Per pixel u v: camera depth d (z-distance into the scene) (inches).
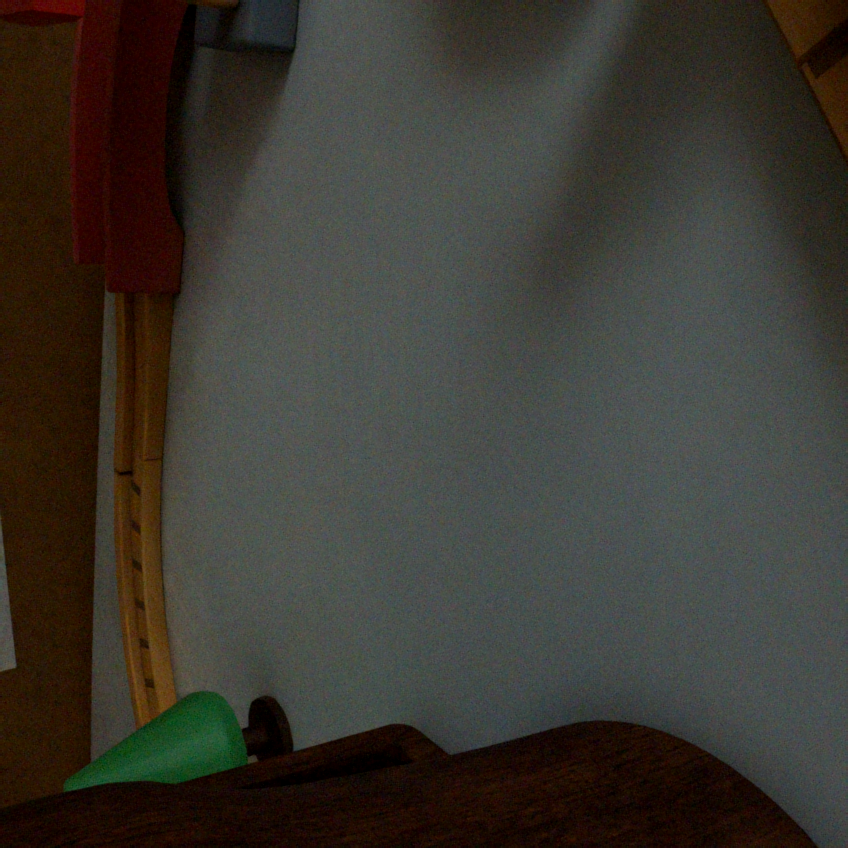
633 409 6.85
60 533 19.22
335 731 11.09
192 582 14.56
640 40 6.48
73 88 13.52
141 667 15.97
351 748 9.04
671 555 6.67
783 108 5.62
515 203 7.71
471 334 8.33
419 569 9.33
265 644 12.51
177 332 14.18
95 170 14.16
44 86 15.62
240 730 11.51
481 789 5.63
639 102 6.54
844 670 5.60
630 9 6.52
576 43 6.98
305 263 10.71
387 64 9.04
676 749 6.36
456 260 8.42
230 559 13.23
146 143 12.72
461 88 8.15
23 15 9.08
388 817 5.14
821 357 5.57
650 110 6.47
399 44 8.85
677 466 6.56
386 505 9.73
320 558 11.01
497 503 8.24
